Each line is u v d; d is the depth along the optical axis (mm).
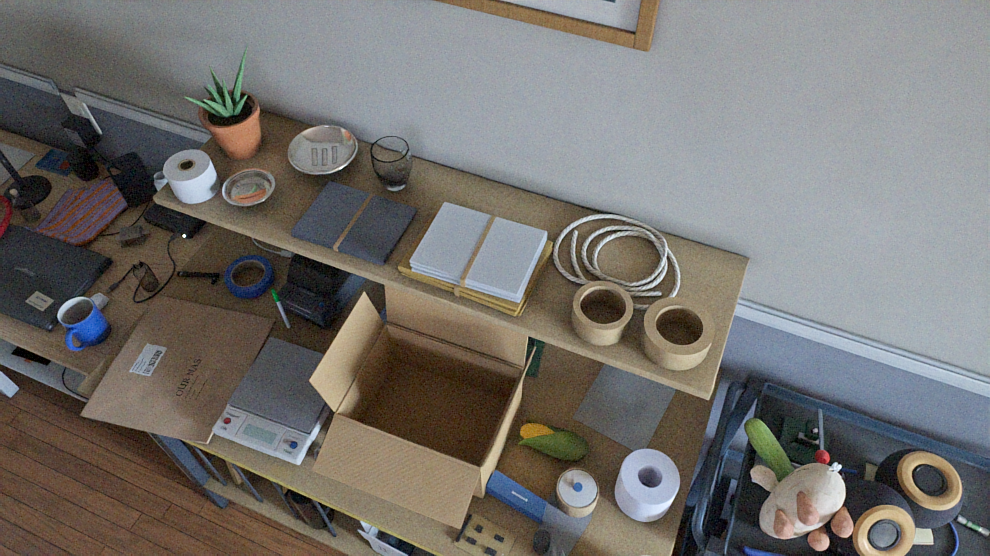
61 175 2041
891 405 1467
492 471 1443
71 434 2395
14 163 2068
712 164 1194
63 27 1652
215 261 1798
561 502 1383
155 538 2188
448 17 1187
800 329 1385
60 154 2090
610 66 1131
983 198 1043
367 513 1417
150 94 1712
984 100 940
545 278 1292
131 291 1796
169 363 1618
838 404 1534
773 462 1388
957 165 1022
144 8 1485
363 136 1507
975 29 881
